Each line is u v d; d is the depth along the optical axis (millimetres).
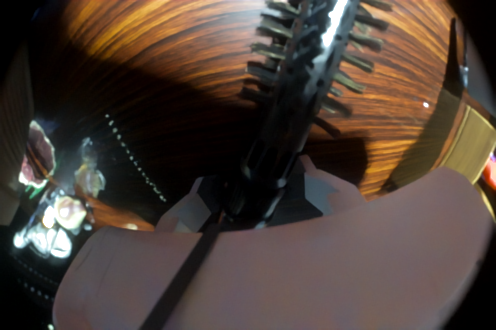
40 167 110
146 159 86
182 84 56
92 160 88
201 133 73
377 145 74
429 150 70
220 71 53
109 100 55
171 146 79
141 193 116
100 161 88
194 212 72
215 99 61
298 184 67
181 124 69
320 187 55
